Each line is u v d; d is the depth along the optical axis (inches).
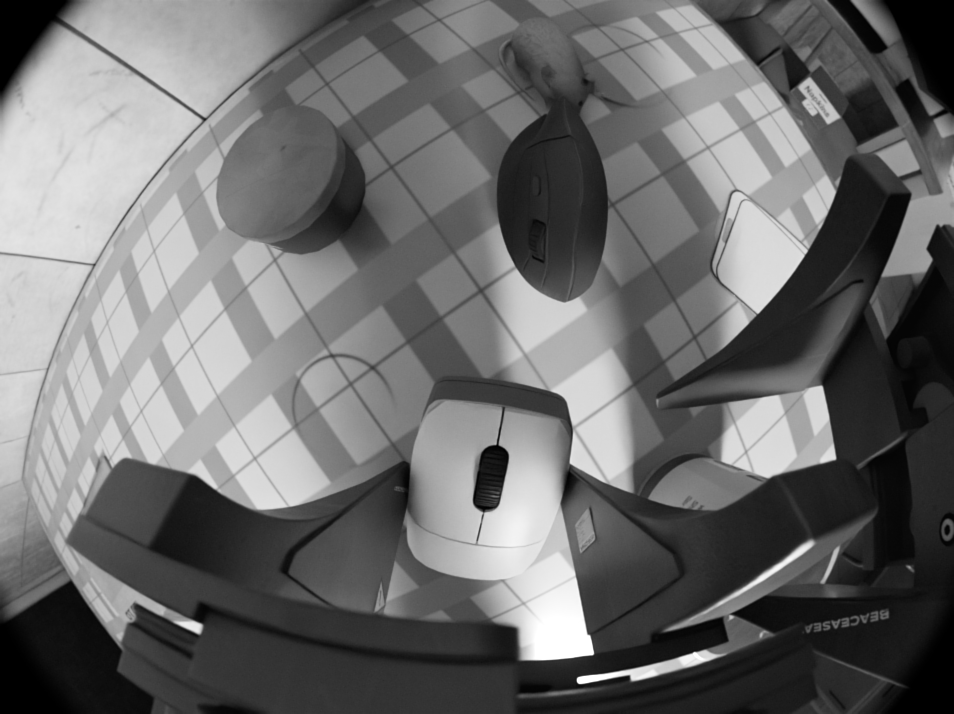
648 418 7.87
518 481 4.49
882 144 12.89
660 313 7.67
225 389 8.22
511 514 4.60
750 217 7.28
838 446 3.36
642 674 8.59
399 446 8.14
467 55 7.27
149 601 9.18
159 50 4.39
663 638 2.11
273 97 7.51
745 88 6.91
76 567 9.85
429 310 7.86
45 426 9.01
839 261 2.28
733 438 7.83
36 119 2.54
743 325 7.59
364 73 7.40
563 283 6.35
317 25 7.34
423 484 4.72
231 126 7.62
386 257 7.80
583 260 5.90
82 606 26.20
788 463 7.82
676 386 4.80
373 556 3.70
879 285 33.57
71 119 3.65
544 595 8.36
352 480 8.26
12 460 8.56
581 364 7.83
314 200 5.84
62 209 5.44
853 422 2.96
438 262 7.77
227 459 8.40
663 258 7.56
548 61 6.26
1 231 3.41
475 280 7.77
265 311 8.01
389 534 4.36
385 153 7.59
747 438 7.81
